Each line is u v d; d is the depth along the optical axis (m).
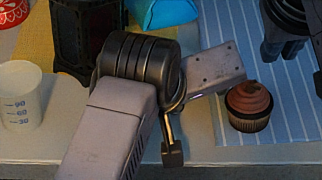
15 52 0.902
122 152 0.516
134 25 0.957
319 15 0.417
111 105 0.545
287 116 0.806
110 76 0.580
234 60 0.686
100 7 0.774
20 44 0.920
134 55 0.577
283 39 0.537
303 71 0.875
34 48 0.913
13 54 0.898
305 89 0.846
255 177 0.760
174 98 0.663
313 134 0.780
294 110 0.814
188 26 0.957
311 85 0.852
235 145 0.767
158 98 0.582
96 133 0.528
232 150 0.762
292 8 0.474
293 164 0.747
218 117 0.804
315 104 0.823
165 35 0.936
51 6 0.791
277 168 0.748
